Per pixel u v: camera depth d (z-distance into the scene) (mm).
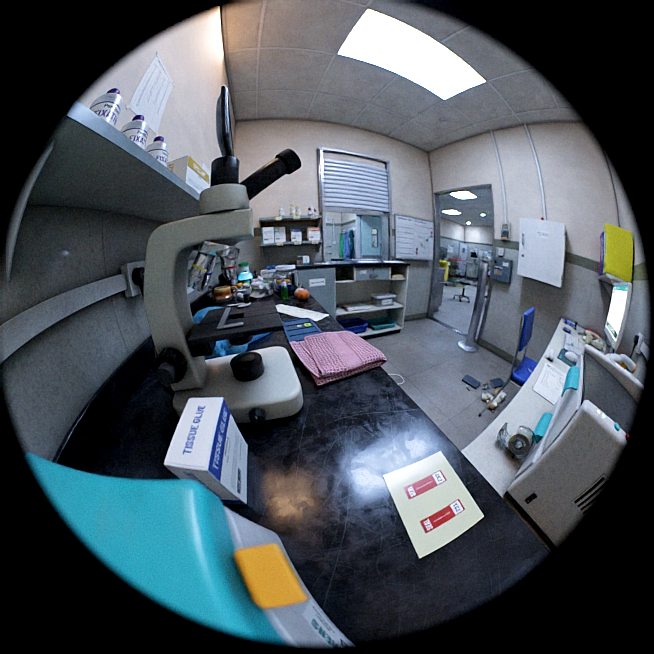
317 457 200
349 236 5150
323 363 373
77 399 99
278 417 253
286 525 111
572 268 580
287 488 156
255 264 1957
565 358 348
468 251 7517
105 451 107
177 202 331
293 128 1456
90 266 162
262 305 310
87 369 144
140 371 306
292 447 214
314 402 298
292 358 430
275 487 156
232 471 135
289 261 2054
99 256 185
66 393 77
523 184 826
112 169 84
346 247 5537
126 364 258
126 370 254
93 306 179
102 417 141
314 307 793
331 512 128
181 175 330
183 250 191
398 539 85
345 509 130
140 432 179
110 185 111
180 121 325
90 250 154
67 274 100
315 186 1822
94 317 181
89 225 134
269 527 106
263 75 593
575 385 93
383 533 96
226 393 246
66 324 103
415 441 205
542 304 1014
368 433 232
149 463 136
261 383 272
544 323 1003
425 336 2309
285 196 1783
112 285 229
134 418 200
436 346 2041
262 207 1761
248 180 193
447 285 5817
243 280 1270
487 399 1084
